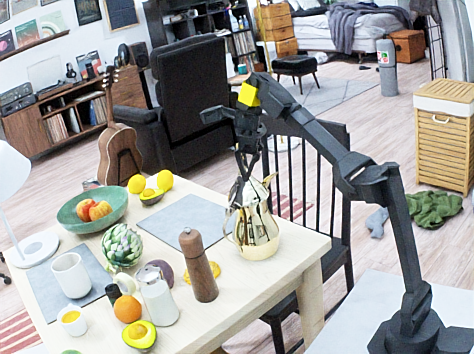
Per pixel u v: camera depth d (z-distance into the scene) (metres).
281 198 2.714
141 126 3.030
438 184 2.379
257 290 0.868
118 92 4.802
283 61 4.864
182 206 1.271
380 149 3.098
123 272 1.016
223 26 5.850
